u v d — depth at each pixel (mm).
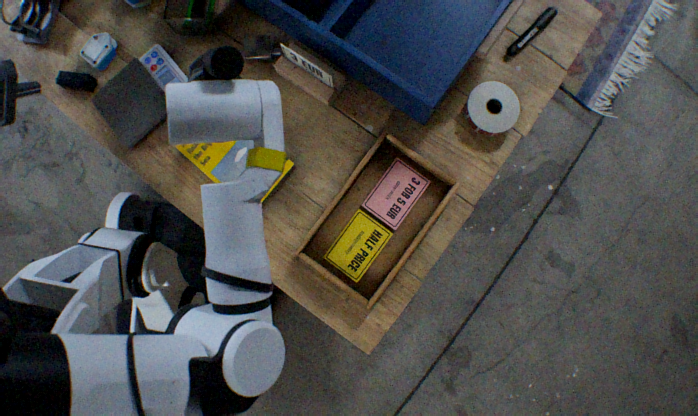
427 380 1546
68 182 1683
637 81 1583
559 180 1573
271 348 484
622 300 1524
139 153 881
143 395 396
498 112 831
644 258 1531
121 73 873
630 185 1555
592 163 1570
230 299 496
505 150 839
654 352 1499
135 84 869
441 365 1547
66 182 1684
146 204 1458
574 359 1519
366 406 1551
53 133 1705
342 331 830
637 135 1567
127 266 951
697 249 1518
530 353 1531
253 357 466
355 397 1556
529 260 1558
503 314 1548
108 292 881
